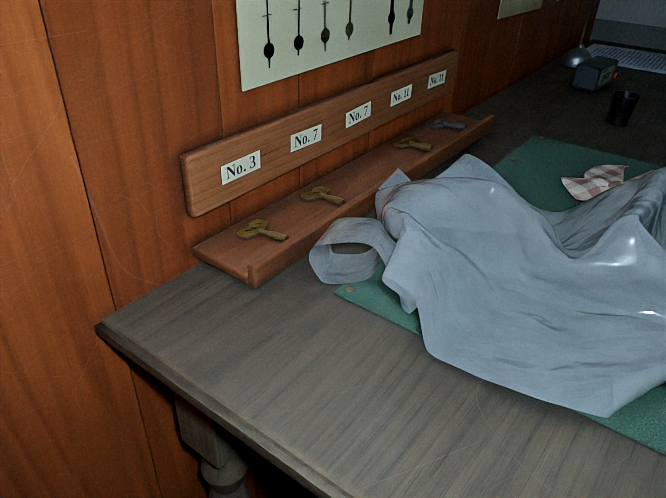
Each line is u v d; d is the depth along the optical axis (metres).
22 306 0.405
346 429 0.361
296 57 0.541
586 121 0.859
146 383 0.540
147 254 0.483
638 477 0.335
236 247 0.518
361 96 0.636
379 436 0.357
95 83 0.390
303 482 0.341
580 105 0.924
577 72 0.986
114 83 0.401
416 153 0.712
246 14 0.472
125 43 0.397
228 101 0.496
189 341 0.428
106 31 0.383
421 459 0.343
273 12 0.496
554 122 0.853
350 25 0.588
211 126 0.490
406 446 0.351
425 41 0.738
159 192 0.470
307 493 0.963
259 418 0.367
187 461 0.641
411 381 0.397
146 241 0.477
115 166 0.426
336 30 0.576
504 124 0.841
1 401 0.419
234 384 0.391
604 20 1.355
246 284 0.490
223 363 0.409
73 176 0.401
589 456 0.347
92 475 0.524
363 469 0.336
